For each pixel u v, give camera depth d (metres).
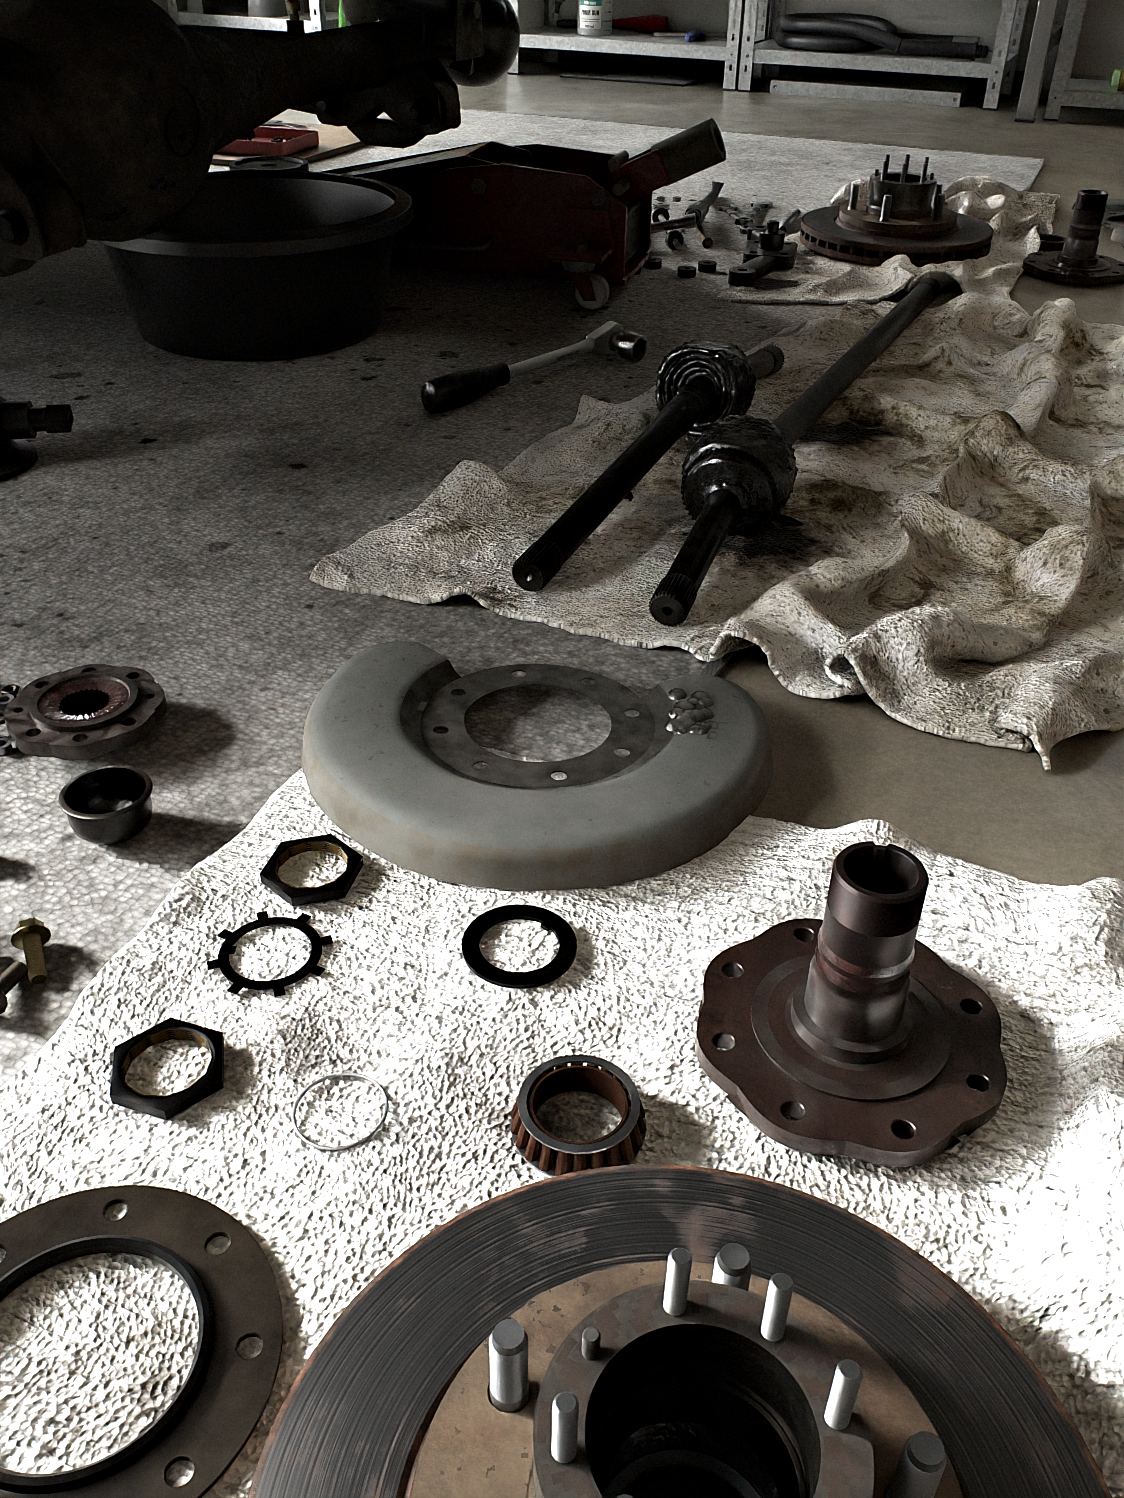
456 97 1.815
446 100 1.791
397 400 1.481
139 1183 0.592
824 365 1.593
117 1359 0.524
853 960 0.612
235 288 1.510
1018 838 0.828
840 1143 0.604
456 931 0.737
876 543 1.179
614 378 1.557
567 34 3.829
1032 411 1.413
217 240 1.452
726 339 1.694
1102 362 1.630
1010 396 1.514
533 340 1.678
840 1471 0.392
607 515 1.171
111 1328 0.535
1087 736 0.928
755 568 1.120
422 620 1.048
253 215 1.796
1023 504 1.258
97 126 1.237
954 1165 0.612
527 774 0.839
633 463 1.214
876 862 0.622
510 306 1.807
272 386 1.514
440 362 1.597
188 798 0.844
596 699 0.923
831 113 3.345
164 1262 0.553
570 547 1.107
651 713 0.910
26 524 1.189
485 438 1.386
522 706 0.943
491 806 0.791
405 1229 0.576
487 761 0.850
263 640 1.018
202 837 0.810
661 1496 0.474
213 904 0.746
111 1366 0.521
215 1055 0.645
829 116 3.303
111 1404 0.506
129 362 1.579
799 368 1.548
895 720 0.942
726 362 1.331
